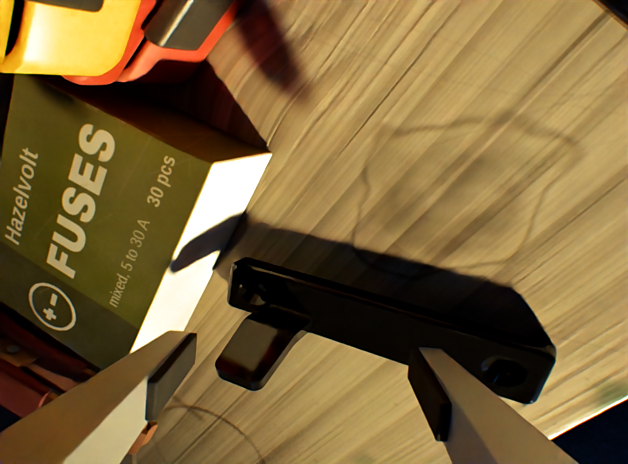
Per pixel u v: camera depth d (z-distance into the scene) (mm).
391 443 174
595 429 1117
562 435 1155
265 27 145
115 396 86
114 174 148
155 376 100
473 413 88
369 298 153
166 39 121
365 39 134
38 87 150
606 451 1123
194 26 123
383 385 167
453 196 137
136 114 146
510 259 136
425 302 151
